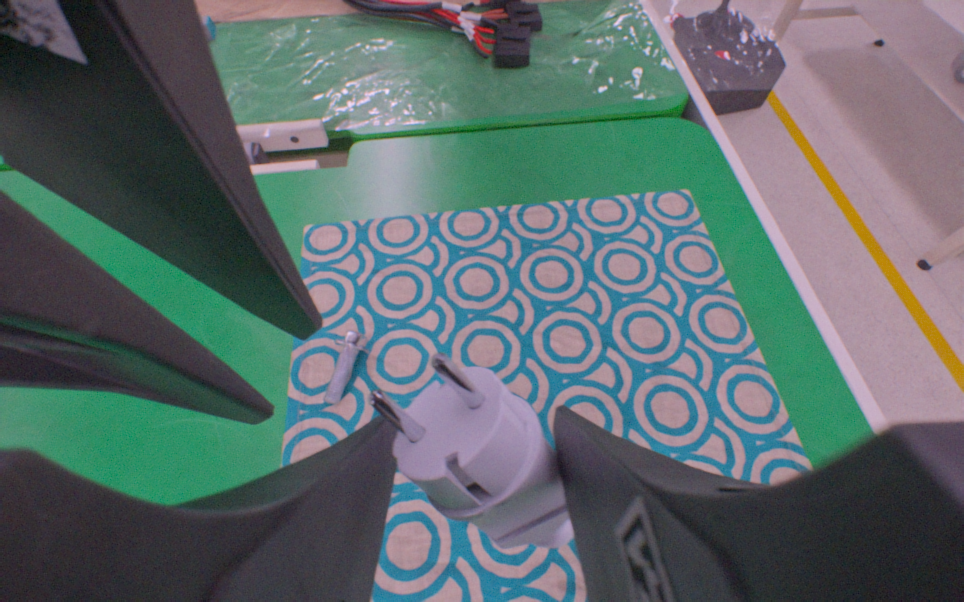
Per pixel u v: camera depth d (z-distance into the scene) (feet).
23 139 0.280
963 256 4.502
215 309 1.177
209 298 1.194
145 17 0.207
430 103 1.596
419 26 1.841
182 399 0.310
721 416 1.041
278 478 0.253
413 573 0.881
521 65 1.687
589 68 1.706
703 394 1.067
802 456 0.996
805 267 4.424
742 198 1.383
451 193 1.384
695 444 1.009
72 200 0.319
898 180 5.024
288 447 1.000
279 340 1.134
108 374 0.293
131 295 0.220
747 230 1.320
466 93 1.626
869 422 1.059
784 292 1.214
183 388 0.286
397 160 1.454
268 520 0.194
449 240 1.290
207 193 0.271
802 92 5.797
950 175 5.067
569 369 1.097
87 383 0.288
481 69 1.698
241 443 1.007
